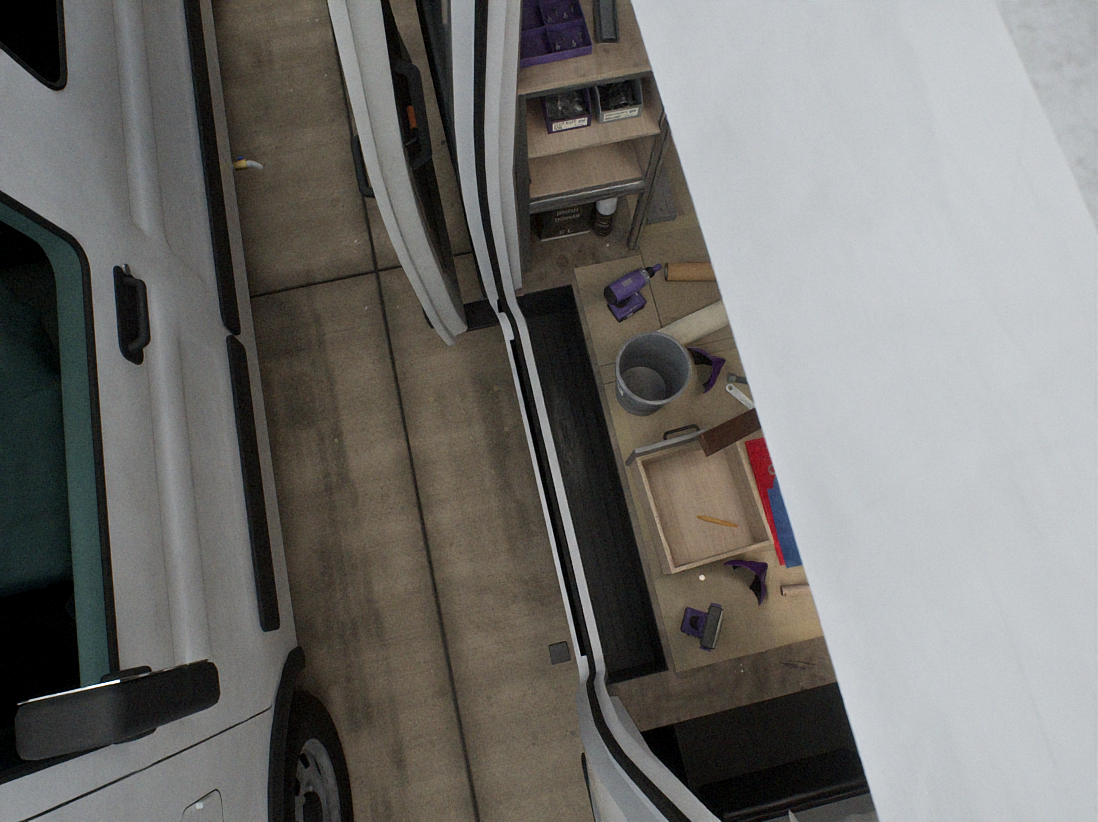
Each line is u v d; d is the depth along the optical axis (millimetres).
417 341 2936
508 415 2867
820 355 342
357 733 2577
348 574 2710
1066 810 257
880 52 300
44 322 2285
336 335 2938
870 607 332
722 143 389
